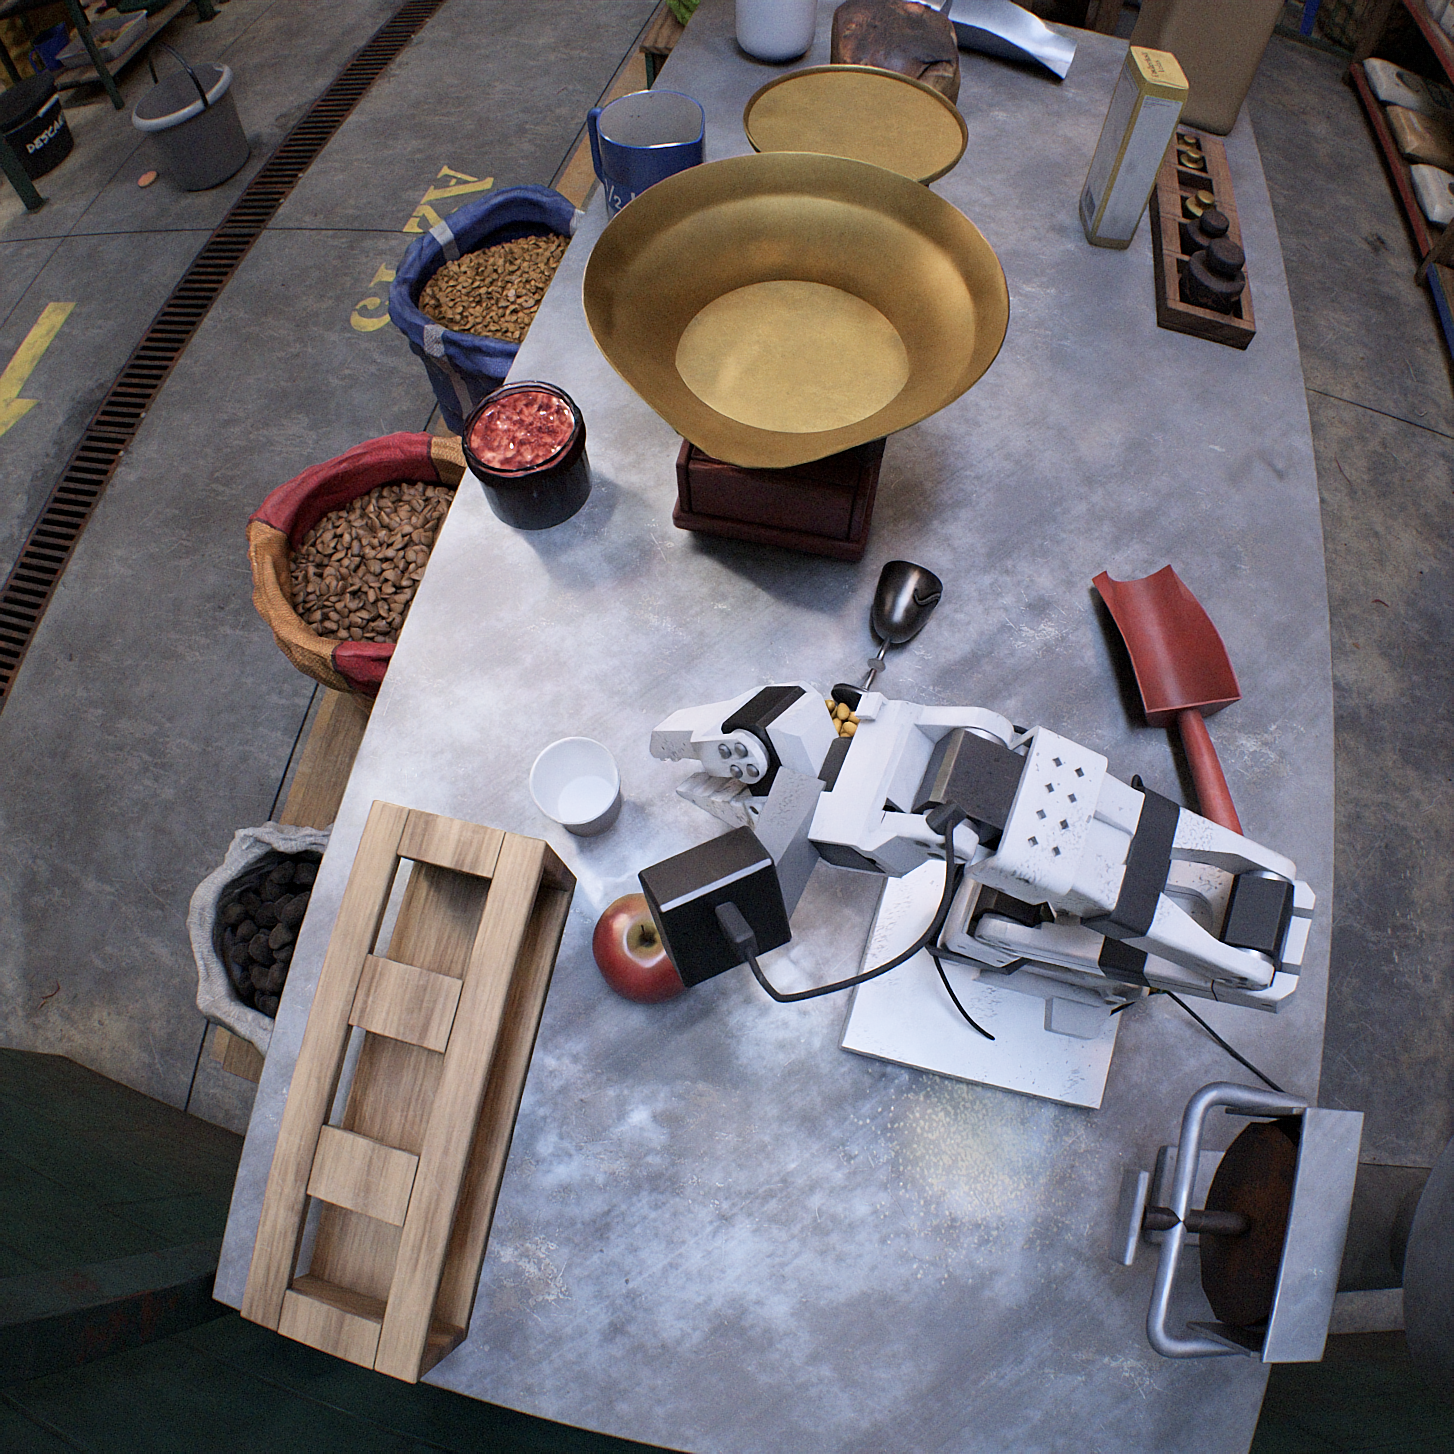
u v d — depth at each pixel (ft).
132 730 4.968
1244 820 1.929
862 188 1.806
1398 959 4.526
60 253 6.614
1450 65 5.584
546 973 1.772
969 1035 1.717
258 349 6.030
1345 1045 4.364
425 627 2.082
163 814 4.787
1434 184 6.239
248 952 3.346
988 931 1.356
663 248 1.799
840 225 1.853
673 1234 1.629
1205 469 2.268
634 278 1.761
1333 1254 0.928
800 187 1.829
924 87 2.259
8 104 6.454
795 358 1.860
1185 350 2.421
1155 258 2.532
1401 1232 0.967
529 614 2.094
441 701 2.017
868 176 1.786
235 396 5.871
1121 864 1.080
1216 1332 1.025
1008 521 2.194
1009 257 2.534
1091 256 2.550
